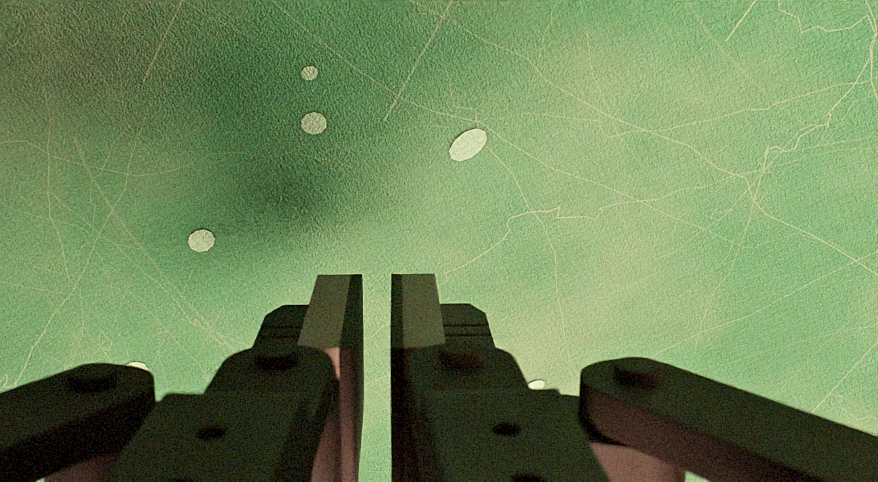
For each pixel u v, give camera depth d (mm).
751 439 90
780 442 89
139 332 195
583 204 185
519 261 191
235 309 193
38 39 163
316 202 182
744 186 185
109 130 172
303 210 182
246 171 178
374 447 213
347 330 123
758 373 208
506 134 177
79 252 185
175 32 164
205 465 74
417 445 96
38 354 196
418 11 164
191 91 169
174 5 162
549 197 184
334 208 183
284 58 167
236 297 192
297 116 173
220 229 184
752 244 191
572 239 189
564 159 180
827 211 188
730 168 182
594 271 193
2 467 88
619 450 100
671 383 103
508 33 167
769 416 95
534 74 171
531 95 173
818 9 168
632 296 196
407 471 111
